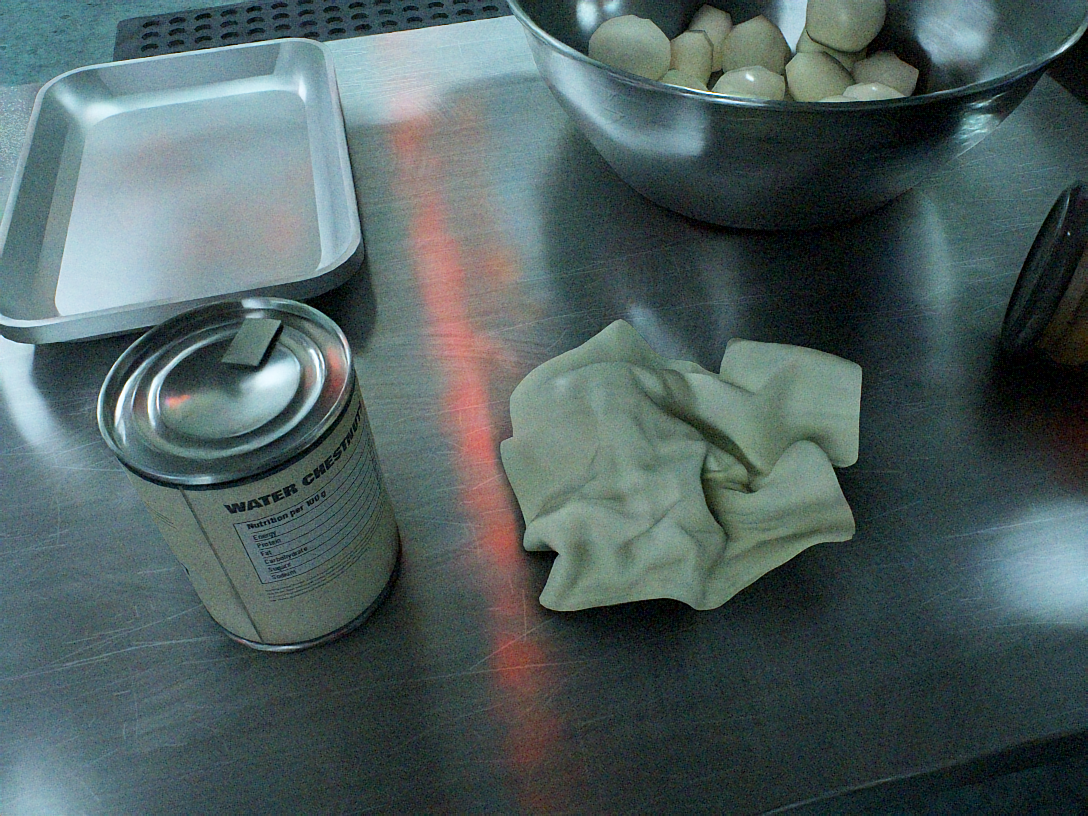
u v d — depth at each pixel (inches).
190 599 15.45
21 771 13.58
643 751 13.43
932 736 13.42
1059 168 22.81
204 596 14.08
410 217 22.41
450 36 28.66
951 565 15.34
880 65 23.60
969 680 13.98
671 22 25.80
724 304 19.88
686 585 14.04
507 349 19.20
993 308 19.48
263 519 12.19
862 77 23.83
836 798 12.99
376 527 14.25
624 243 21.42
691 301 19.98
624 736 13.60
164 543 16.24
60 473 17.39
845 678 14.07
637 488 14.50
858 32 23.18
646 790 13.06
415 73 27.19
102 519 16.64
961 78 22.66
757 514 14.82
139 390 12.63
